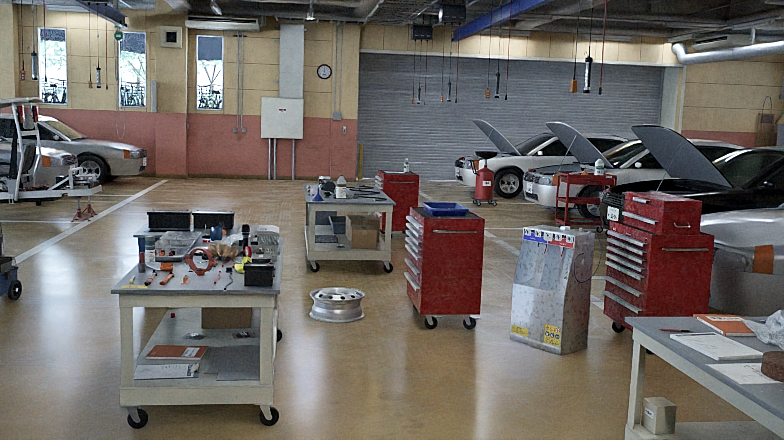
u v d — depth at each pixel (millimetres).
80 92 17145
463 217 5738
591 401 4363
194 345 4381
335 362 4892
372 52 17885
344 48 17680
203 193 14508
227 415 3981
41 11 16810
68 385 4328
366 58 18966
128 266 7619
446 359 5032
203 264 4248
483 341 5469
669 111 19642
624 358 5187
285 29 17228
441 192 16328
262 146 17844
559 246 5416
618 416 4153
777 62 19292
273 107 17445
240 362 4104
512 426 3967
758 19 15112
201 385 3749
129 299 3638
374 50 17885
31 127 10449
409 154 19373
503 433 3875
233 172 17834
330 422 3937
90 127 17272
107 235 9406
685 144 9088
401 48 17975
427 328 5756
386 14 15405
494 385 4571
